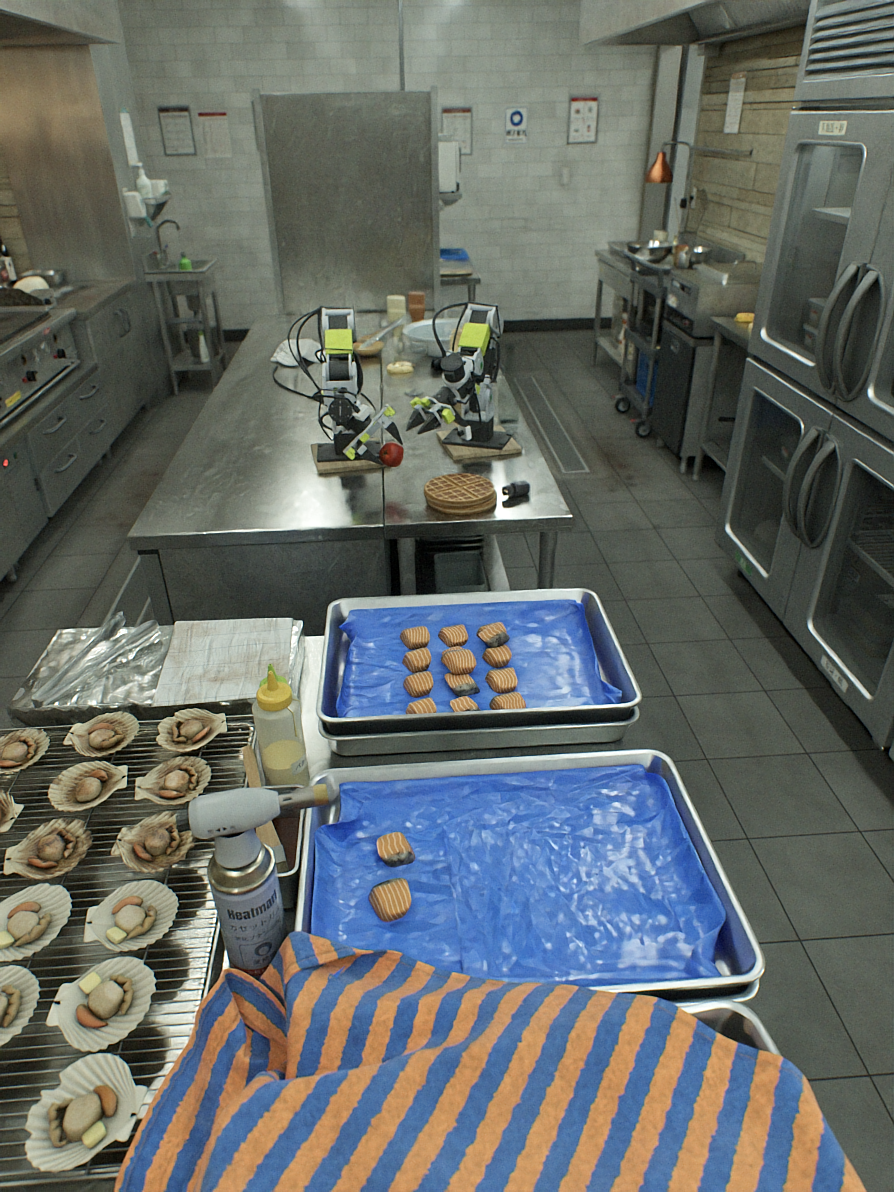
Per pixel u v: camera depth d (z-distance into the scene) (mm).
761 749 2365
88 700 1237
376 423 2011
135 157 5022
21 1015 808
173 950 924
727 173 4873
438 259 3833
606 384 5570
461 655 1297
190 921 957
